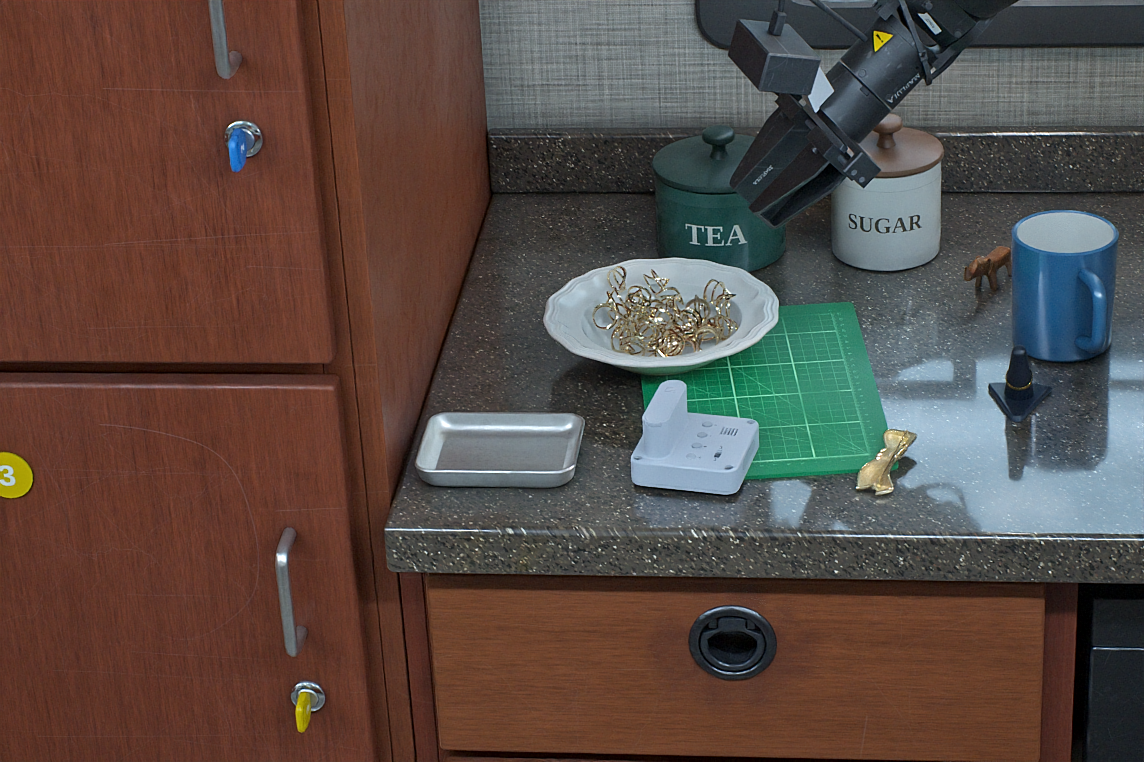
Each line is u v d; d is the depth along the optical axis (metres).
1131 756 2.076
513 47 2.439
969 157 2.421
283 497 2.007
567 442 2.071
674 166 2.312
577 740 2.082
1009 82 2.405
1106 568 1.935
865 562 1.953
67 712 2.120
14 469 2.019
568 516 1.984
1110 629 2.026
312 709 2.090
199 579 2.049
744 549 1.959
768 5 2.386
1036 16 2.365
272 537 2.025
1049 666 2.030
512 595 2.026
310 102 1.873
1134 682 2.045
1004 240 2.350
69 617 2.078
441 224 2.235
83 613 2.075
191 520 2.025
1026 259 2.122
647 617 2.023
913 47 2.139
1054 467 2.011
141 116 1.875
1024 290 2.136
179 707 2.107
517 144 2.461
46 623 2.083
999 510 1.962
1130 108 2.405
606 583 2.013
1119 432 2.052
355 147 1.892
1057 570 1.940
